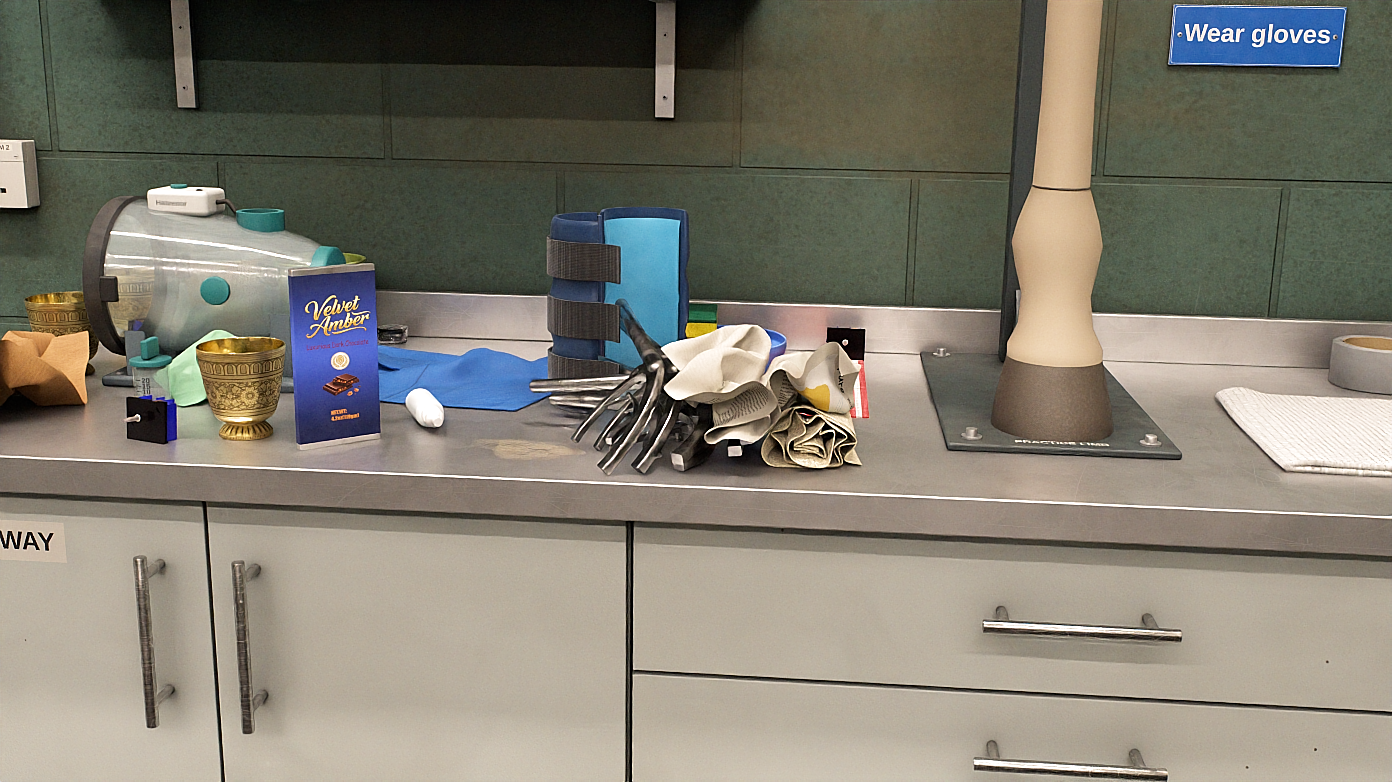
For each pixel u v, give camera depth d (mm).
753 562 1259
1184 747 1260
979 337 1762
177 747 1357
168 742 1356
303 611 1312
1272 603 1223
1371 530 1162
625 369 1410
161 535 1308
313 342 1281
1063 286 1367
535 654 1299
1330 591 1216
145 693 1297
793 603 1264
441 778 1337
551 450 1311
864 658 1270
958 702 1271
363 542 1290
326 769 1347
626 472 1245
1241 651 1235
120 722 1356
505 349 1761
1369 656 1225
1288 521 1167
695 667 1287
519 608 1290
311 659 1322
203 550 1307
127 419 1292
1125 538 1183
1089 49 1337
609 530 1265
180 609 1323
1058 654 1252
